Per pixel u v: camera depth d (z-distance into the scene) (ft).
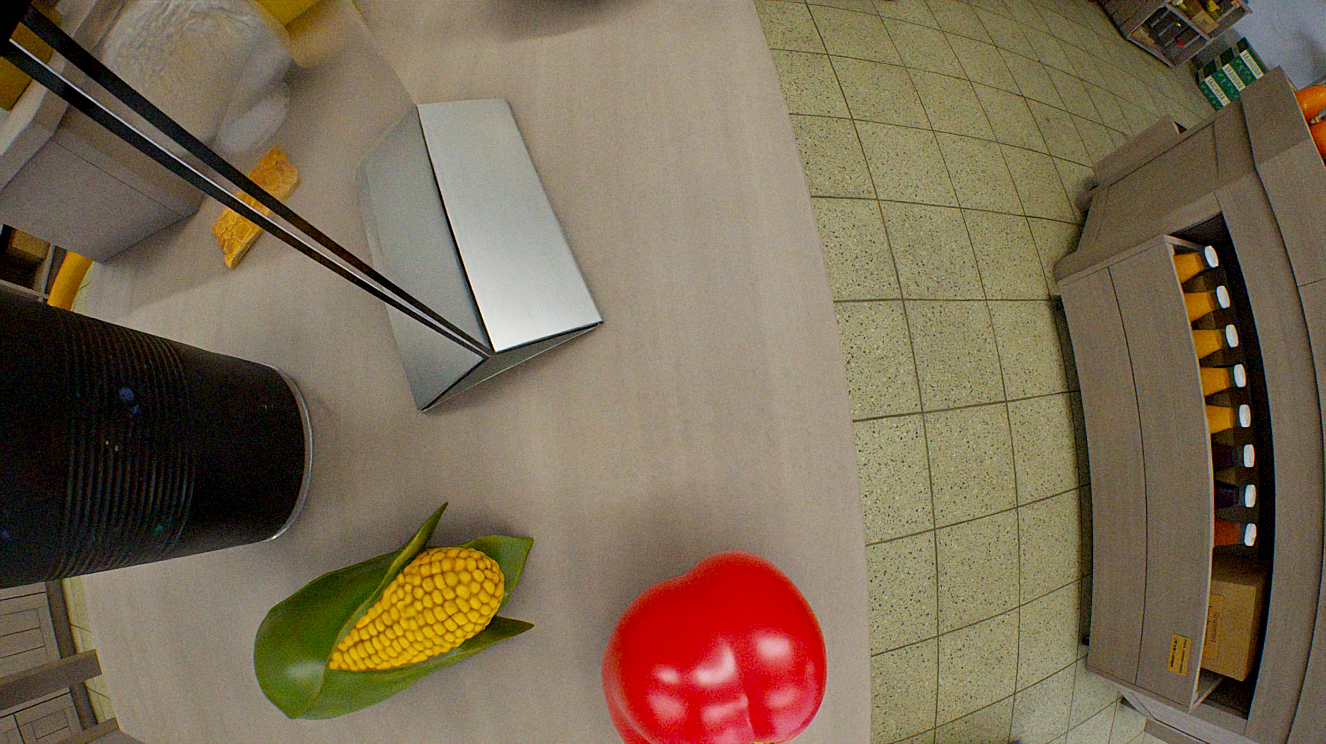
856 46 3.729
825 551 0.632
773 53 3.607
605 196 0.663
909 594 3.137
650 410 0.633
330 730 0.523
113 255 0.551
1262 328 1.555
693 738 0.328
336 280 0.612
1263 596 1.580
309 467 0.568
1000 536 3.255
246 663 0.517
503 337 0.546
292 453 0.528
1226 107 1.667
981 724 3.058
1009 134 3.796
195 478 0.342
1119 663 2.562
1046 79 4.064
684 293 0.656
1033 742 3.072
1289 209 1.145
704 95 0.702
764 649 0.355
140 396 0.269
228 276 0.591
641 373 0.638
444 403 0.609
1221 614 1.834
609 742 0.572
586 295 0.623
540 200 0.631
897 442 3.257
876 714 3.007
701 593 0.411
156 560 0.317
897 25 3.856
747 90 0.711
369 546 0.574
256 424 0.458
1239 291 2.118
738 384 0.647
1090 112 4.102
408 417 0.601
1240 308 2.137
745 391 0.647
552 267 0.609
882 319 3.357
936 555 3.189
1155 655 2.201
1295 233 1.147
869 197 3.482
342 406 0.593
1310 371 1.210
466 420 0.609
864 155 3.535
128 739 0.830
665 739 0.337
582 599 0.596
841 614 0.623
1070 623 3.235
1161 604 2.242
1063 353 3.517
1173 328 2.169
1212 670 1.807
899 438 3.262
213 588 0.526
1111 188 3.192
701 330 0.652
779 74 3.574
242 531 0.448
